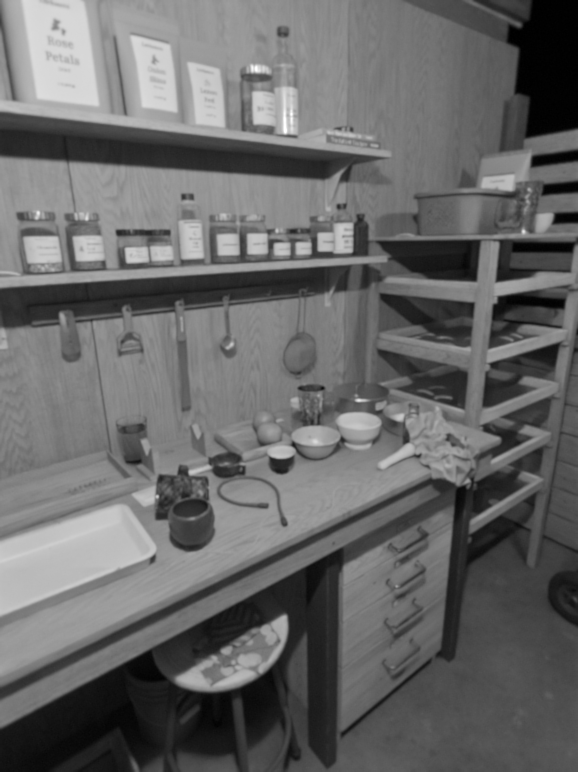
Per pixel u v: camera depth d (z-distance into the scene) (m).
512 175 1.763
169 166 1.252
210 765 1.375
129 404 1.334
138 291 1.278
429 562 1.473
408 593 1.435
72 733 1.464
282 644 1.102
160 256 1.192
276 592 1.539
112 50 1.112
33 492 1.142
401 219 1.827
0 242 1.065
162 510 0.994
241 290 1.450
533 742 1.418
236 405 1.557
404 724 1.479
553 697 1.555
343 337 1.782
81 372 1.236
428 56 1.719
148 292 1.295
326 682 1.259
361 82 1.566
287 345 1.629
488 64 1.928
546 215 1.657
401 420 1.557
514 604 1.949
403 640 1.486
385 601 1.371
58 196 1.113
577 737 1.430
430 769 1.352
